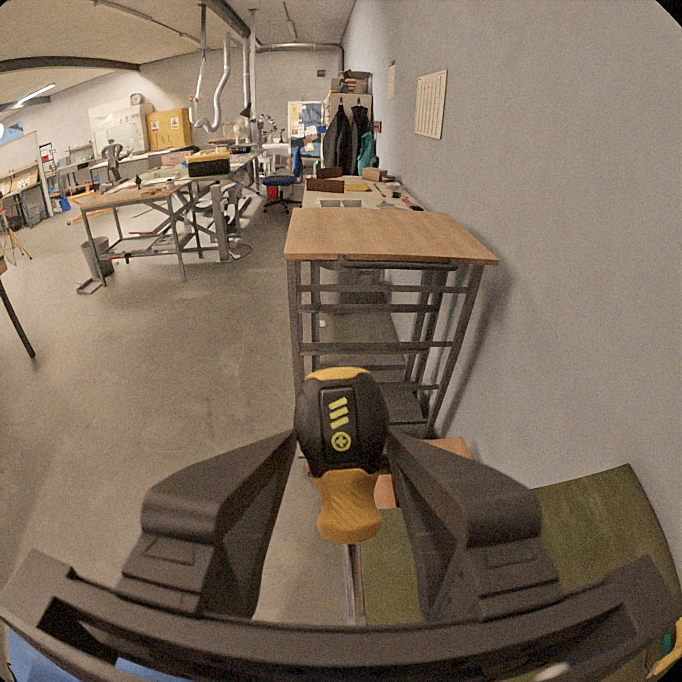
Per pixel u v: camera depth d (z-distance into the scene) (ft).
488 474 0.261
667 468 1.094
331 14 12.784
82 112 20.329
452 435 4.169
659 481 1.131
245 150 14.077
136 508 3.913
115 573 3.116
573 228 1.897
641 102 1.008
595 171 1.577
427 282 4.655
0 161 14.263
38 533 3.237
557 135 1.862
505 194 2.741
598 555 1.016
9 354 6.318
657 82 0.809
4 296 5.237
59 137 21.200
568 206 1.914
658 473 1.151
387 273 8.155
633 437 1.387
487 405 3.264
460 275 3.922
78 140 21.849
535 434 2.399
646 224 1.253
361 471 0.375
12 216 15.726
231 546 0.301
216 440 4.975
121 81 19.436
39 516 3.454
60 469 4.179
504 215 2.806
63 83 16.345
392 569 1.099
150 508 0.211
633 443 1.380
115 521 3.699
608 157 1.430
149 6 8.238
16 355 6.306
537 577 0.165
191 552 0.198
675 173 0.956
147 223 14.042
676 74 0.623
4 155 14.104
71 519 3.566
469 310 3.225
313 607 3.115
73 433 4.779
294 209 3.591
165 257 10.635
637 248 1.351
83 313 7.825
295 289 3.012
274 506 0.355
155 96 20.870
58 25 6.155
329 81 21.545
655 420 1.236
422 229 3.157
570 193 1.867
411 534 0.328
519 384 2.681
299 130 15.337
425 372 5.352
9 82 9.479
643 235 1.290
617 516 1.146
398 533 1.220
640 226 1.301
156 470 4.445
